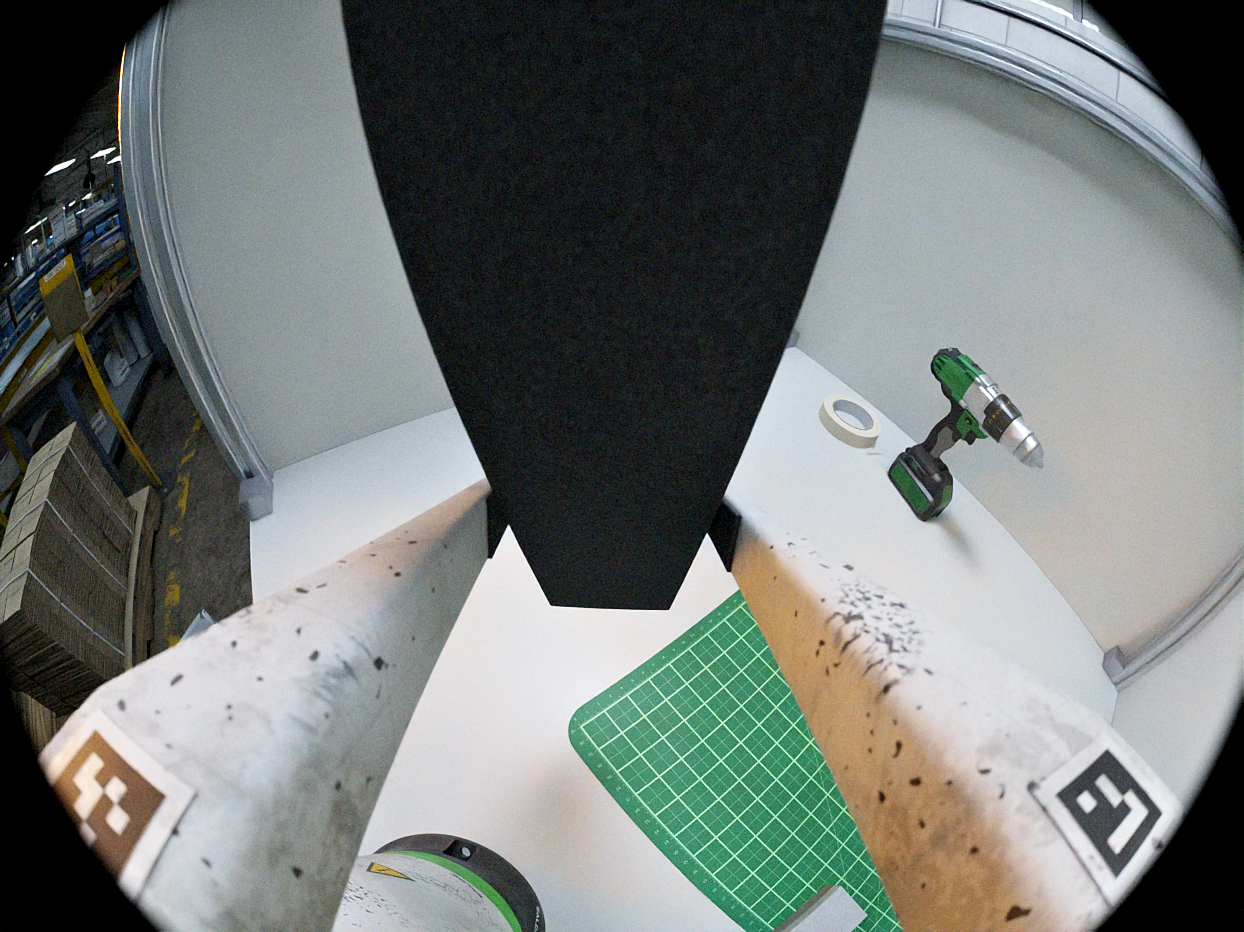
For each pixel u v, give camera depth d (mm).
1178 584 237
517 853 241
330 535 416
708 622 411
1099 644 388
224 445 357
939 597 455
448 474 503
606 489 88
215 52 107
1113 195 213
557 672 360
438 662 347
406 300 443
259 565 368
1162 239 166
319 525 421
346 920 66
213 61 114
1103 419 358
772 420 660
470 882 165
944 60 319
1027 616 436
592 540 111
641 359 58
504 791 278
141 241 166
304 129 239
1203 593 179
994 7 354
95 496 730
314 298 368
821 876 232
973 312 510
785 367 788
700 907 219
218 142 183
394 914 83
